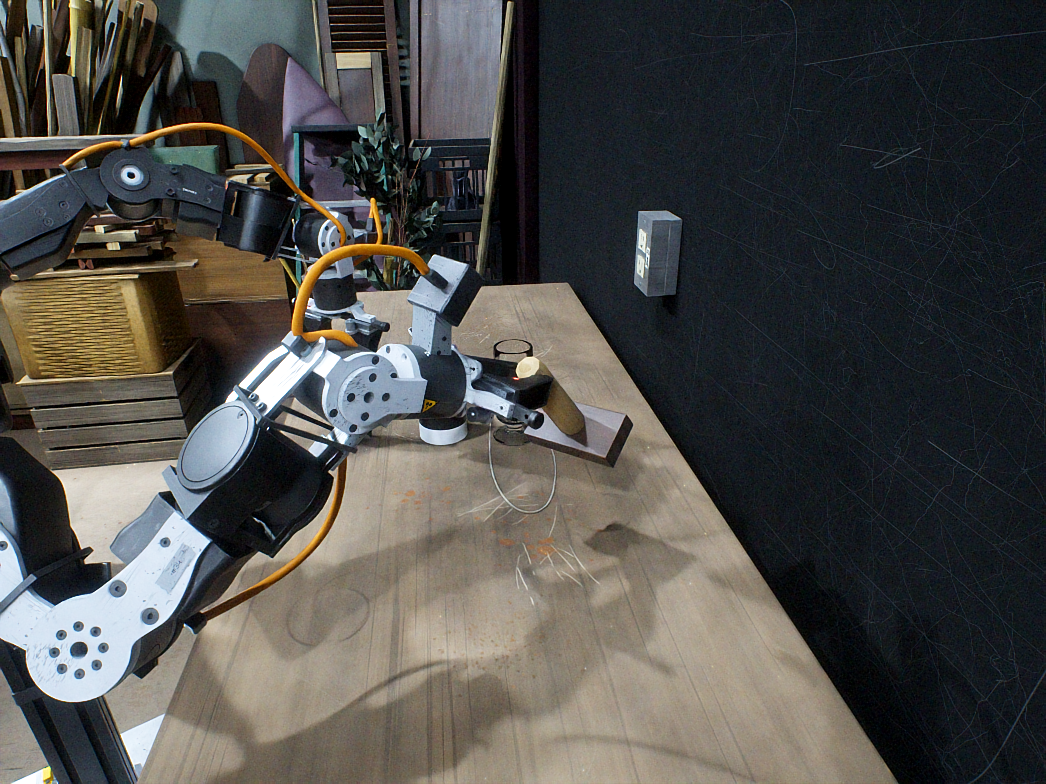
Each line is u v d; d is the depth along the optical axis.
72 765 0.731
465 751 0.539
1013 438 0.414
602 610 0.680
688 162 0.919
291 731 0.557
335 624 0.666
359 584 0.718
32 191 0.673
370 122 2.986
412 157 2.393
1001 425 0.422
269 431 0.432
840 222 0.580
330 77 2.912
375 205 0.894
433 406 0.486
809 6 0.604
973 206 0.433
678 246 0.970
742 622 0.662
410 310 1.548
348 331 0.871
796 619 0.701
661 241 0.963
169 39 2.872
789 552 0.707
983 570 0.444
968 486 0.453
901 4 0.486
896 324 0.516
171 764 0.531
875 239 0.534
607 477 0.902
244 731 0.558
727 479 0.857
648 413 1.069
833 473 0.615
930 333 0.480
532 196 2.294
